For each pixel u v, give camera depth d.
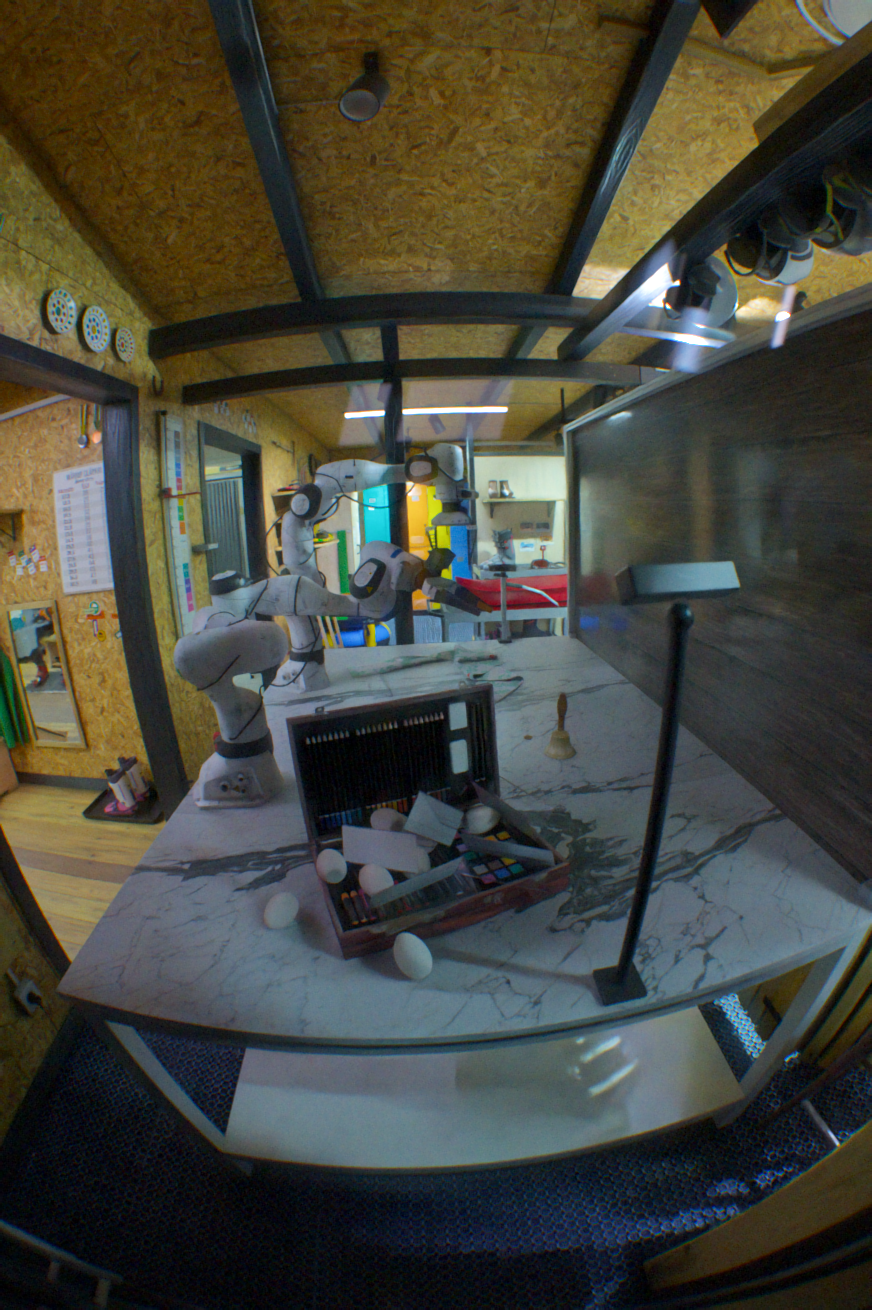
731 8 0.361
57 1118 0.658
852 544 0.662
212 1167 0.687
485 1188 0.700
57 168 0.860
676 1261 0.319
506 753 1.250
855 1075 0.720
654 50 0.647
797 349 0.700
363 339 2.778
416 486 6.852
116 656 2.397
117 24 0.407
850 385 0.594
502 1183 0.714
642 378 2.443
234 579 1.261
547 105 0.999
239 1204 0.591
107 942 0.586
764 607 0.936
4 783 2.349
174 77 0.696
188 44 0.588
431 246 1.758
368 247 1.733
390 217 1.560
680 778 1.054
